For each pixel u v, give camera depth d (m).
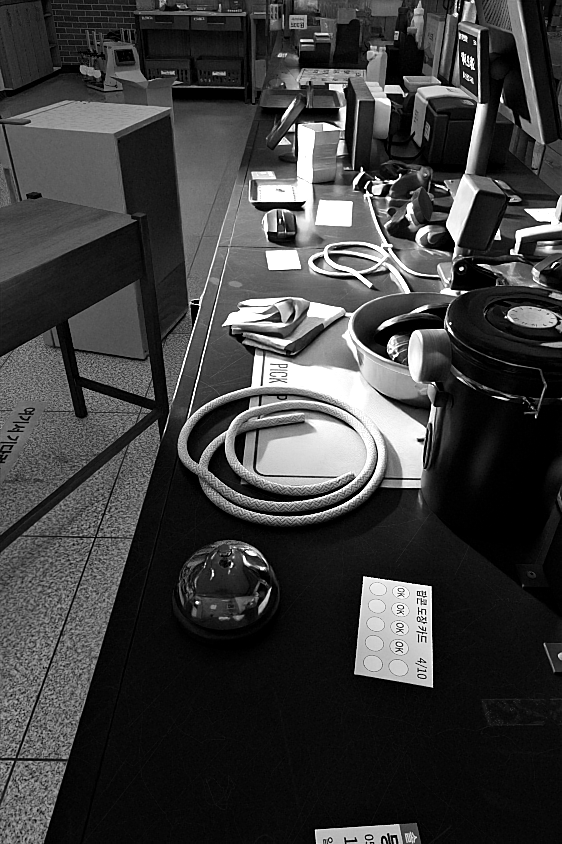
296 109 1.548
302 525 0.567
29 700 1.394
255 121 2.029
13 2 7.307
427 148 1.614
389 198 1.327
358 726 0.423
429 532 0.568
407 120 1.902
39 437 2.159
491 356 0.460
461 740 0.416
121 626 0.485
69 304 1.537
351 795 0.388
